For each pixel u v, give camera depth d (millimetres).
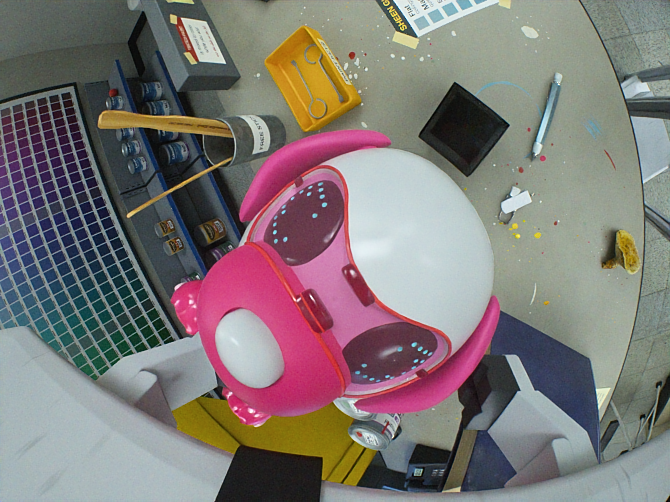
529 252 281
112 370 54
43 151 1427
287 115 451
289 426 849
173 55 385
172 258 1983
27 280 1261
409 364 51
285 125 462
